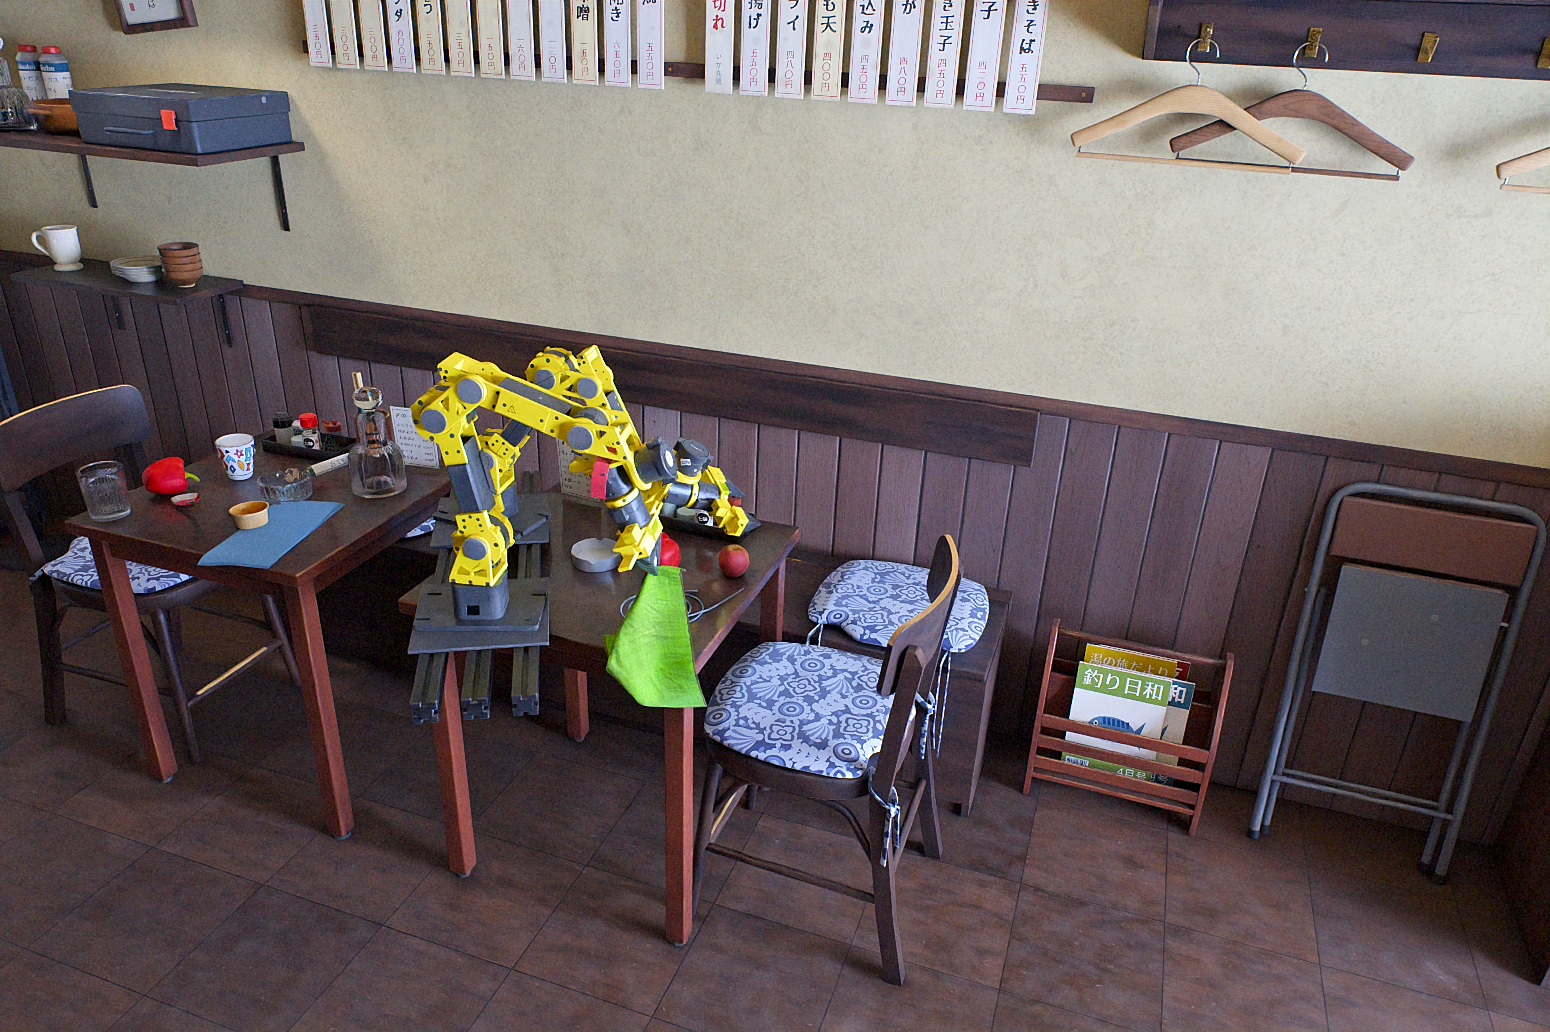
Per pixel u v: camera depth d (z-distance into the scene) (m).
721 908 2.278
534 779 2.629
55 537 3.621
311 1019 1.999
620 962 2.142
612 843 2.441
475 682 1.725
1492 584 2.298
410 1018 2.008
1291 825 2.578
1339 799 2.612
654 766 2.690
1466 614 2.250
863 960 2.168
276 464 2.555
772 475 2.783
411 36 2.603
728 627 1.994
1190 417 2.371
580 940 2.188
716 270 2.609
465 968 2.115
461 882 2.318
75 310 3.391
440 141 2.722
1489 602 2.231
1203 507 2.442
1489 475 2.209
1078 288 2.342
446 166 2.744
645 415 2.840
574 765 2.682
